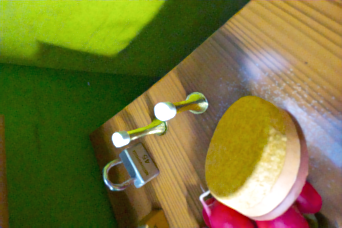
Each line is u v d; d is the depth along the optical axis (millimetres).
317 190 98
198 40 578
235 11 523
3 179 140
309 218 91
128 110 249
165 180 185
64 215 202
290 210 81
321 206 89
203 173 157
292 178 69
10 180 197
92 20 323
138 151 205
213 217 105
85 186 245
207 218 125
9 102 270
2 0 225
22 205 185
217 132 139
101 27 347
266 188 72
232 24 161
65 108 331
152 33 433
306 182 97
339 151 95
